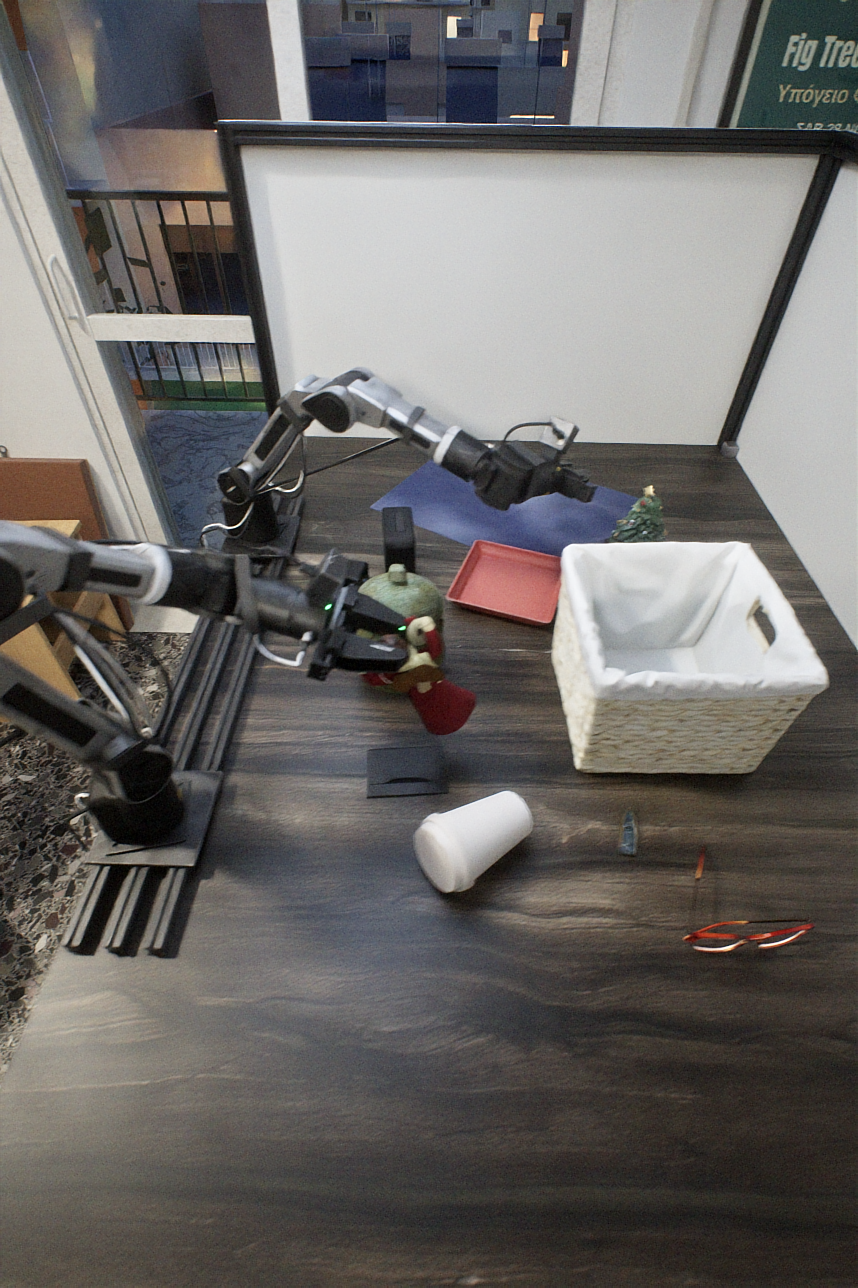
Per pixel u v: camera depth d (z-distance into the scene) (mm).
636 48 1256
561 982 664
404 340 1345
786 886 739
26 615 469
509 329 1323
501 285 1264
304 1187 546
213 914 710
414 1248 520
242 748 870
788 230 1184
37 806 1732
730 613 859
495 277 1254
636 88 1299
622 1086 600
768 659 782
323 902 721
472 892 731
